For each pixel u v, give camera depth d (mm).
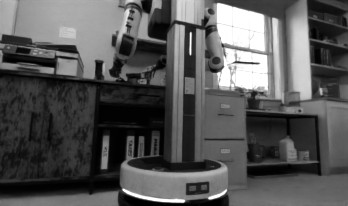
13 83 1160
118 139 1726
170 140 832
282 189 1456
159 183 733
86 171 1235
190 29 908
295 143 2315
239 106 1490
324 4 2430
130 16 959
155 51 1921
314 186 1560
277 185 1560
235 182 1410
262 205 1132
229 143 1428
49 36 1662
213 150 1380
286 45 2550
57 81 1236
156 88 1444
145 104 1404
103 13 1829
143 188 751
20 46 1207
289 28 2497
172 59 879
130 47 907
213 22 1170
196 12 948
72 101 1251
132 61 1870
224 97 1455
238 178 1422
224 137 1420
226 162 1403
